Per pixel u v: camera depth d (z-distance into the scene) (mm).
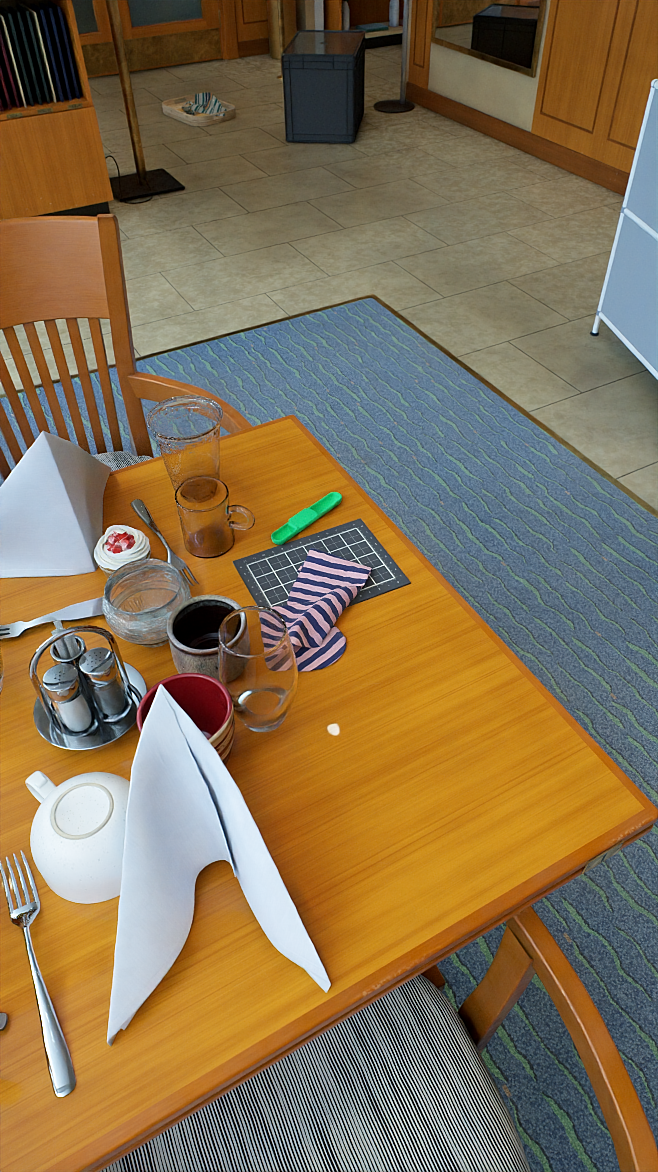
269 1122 782
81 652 766
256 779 762
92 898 672
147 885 603
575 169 4012
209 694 761
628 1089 658
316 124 4379
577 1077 1227
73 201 3535
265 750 785
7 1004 624
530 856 704
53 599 936
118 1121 568
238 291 3152
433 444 2405
